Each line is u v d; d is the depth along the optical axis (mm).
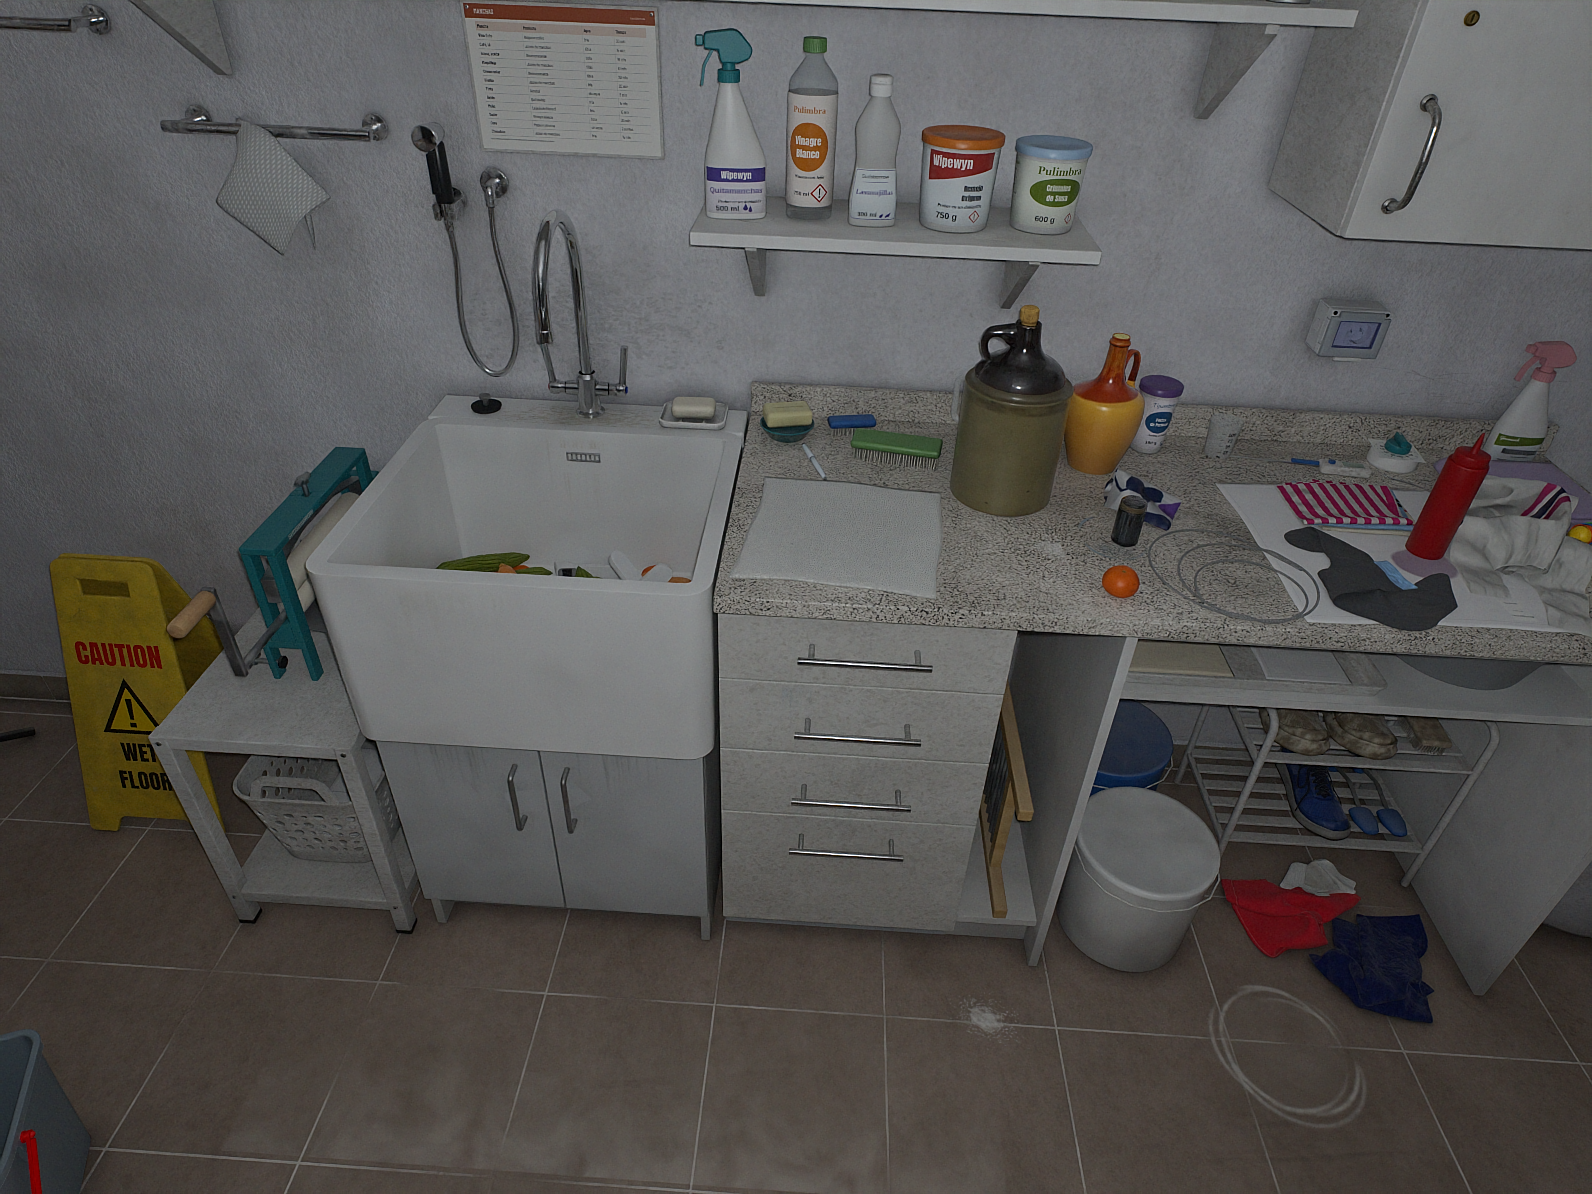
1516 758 1808
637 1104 1662
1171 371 1778
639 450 1785
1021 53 1491
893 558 1451
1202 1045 1782
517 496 1857
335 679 1756
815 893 1800
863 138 1419
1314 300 1688
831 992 1845
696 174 1620
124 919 1924
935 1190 1566
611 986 1840
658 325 1778
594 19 1492
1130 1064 1749
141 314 1819
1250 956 1939
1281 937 1944
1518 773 1800
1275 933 1960
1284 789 2152
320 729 1652
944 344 1770
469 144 1611
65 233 1736
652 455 1790
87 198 1697
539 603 1387
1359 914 2008
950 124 1555
